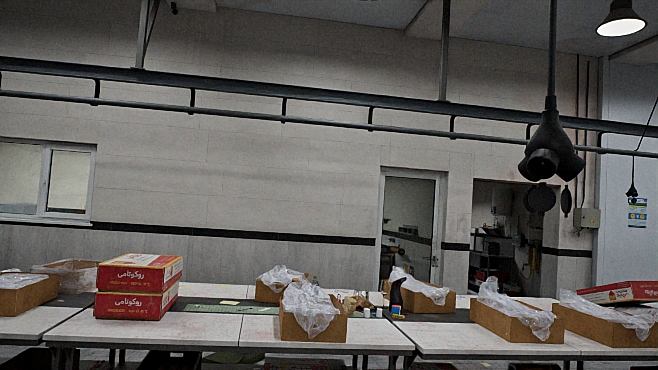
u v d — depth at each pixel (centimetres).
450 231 565.8
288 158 539.2
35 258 492.3
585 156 596.1
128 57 516.4
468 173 572.8
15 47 498.3
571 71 601.5
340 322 248.5
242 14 538.3
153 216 513.1
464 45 579.6
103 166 507.3
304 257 537.0
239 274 524.8
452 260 564.6
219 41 532.9
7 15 498.4
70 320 253.1
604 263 585.6
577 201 594.4
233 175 528.7
